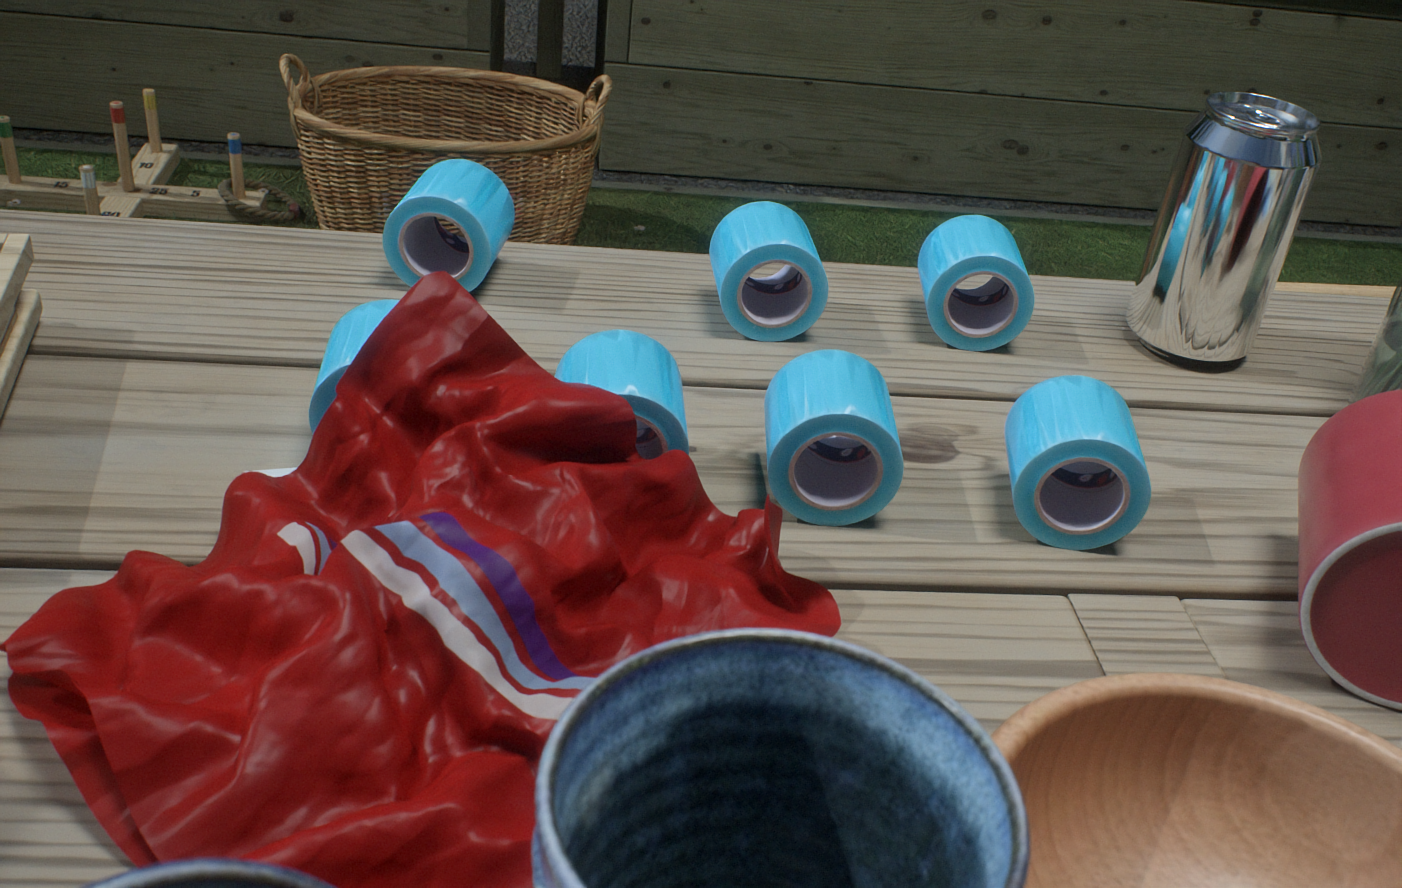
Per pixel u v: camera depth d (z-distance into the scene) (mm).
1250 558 540
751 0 2554
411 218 625
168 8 2455
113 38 2474
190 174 2464
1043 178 2824
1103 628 491
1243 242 633
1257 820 376
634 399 490
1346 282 2678
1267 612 510
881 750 286
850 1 2574
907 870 288
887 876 294
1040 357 668
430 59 2555
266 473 510
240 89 2550
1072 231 2736
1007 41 2650
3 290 522
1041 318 706
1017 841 242
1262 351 703
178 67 2516
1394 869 356
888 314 688
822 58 2631
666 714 283
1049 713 352
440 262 655
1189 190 637
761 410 593
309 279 646
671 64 2607
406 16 2506
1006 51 2661
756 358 632
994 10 2613
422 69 2399
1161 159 2827
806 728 292
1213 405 650
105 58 2493
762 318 645
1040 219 2771
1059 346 680
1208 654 486
